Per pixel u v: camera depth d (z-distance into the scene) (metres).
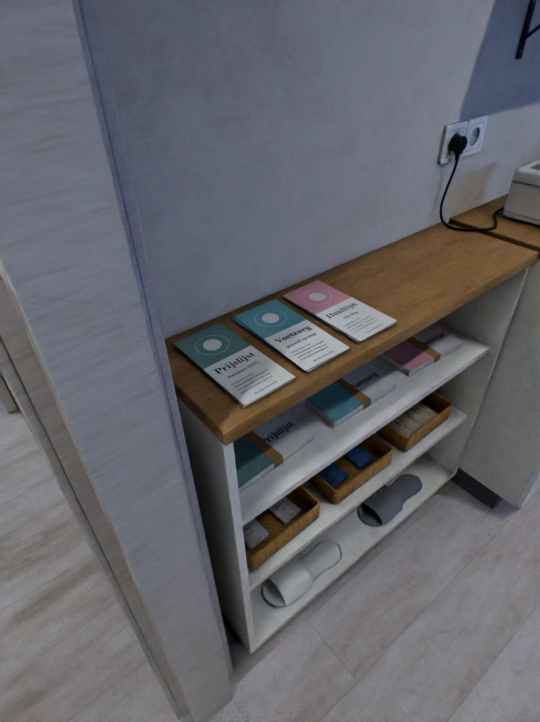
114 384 0.458
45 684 1.179
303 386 0.710
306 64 0.739
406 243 1.110
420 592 1.331
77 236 0.366
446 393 1.424
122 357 0.448
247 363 0.749
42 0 0.284
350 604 1.311
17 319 0.412
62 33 0.298
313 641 1.238
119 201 0.419
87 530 0.600
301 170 0.836
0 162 0.310
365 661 1.196
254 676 1.178
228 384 0.709
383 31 0.803
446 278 0.966
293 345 0.784
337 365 0.747
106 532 0.622
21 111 0.304
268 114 0.739
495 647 1.212
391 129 0.932
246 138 0.735
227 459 0.686
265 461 0.924
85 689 1.167
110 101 0.377
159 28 0.582
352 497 1.175
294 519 1.125
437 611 1.288
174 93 0.632
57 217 0.350
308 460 0.947
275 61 0.703
